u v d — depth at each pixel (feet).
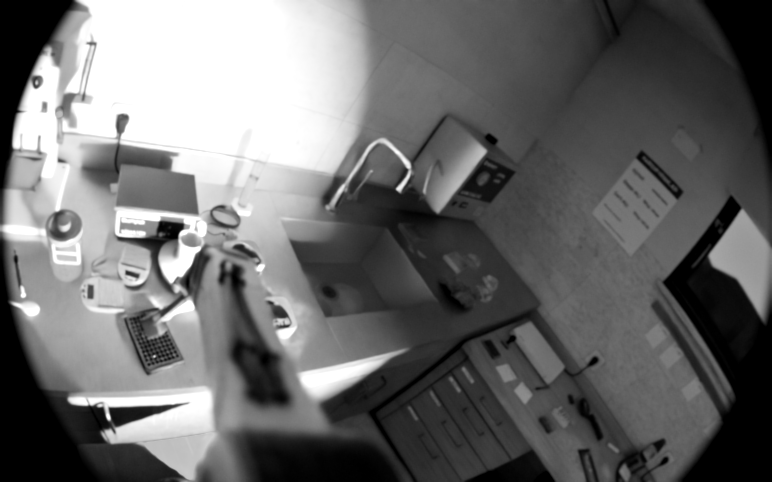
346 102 3.376
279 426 0.346
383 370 3.431
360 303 4.135
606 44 4.654
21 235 1.335
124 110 2.117
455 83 3.884
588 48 4.521
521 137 5.429
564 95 5.162
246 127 2.989
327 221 3.826
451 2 2.992
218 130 2.844
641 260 4.332
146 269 1.972
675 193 3.954
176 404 1.830
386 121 3.828
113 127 2.144
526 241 5.792
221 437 0.272
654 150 4.218
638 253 4.378
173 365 1.658
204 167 2.966
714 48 3.071
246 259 0.877
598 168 4.927
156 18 1.793
